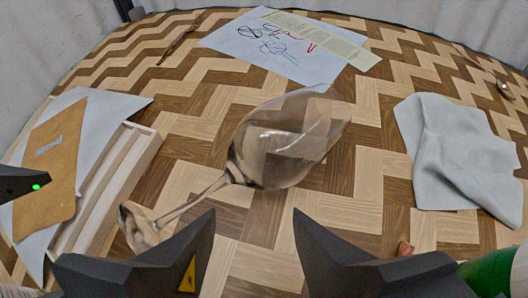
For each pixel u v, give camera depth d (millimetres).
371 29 410
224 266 186
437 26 391
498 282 71
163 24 512
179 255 70
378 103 284
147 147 249
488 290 76
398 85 303
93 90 368
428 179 206
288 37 399
